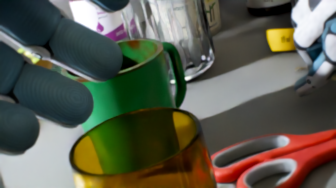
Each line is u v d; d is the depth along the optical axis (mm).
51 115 159
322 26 428
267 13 763
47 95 157
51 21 168
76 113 159
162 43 483
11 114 136
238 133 481
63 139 551
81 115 160
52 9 170
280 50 607
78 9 736
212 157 432
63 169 495
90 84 413
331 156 407
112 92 413
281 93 532
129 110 420
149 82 421
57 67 654
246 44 673
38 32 167
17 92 155
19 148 137
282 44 603
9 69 153
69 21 173
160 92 431
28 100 156
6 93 155
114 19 743
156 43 451
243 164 415
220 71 616
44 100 157
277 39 603
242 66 614
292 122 477
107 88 412
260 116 500
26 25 165
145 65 416
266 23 726
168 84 443
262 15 760
